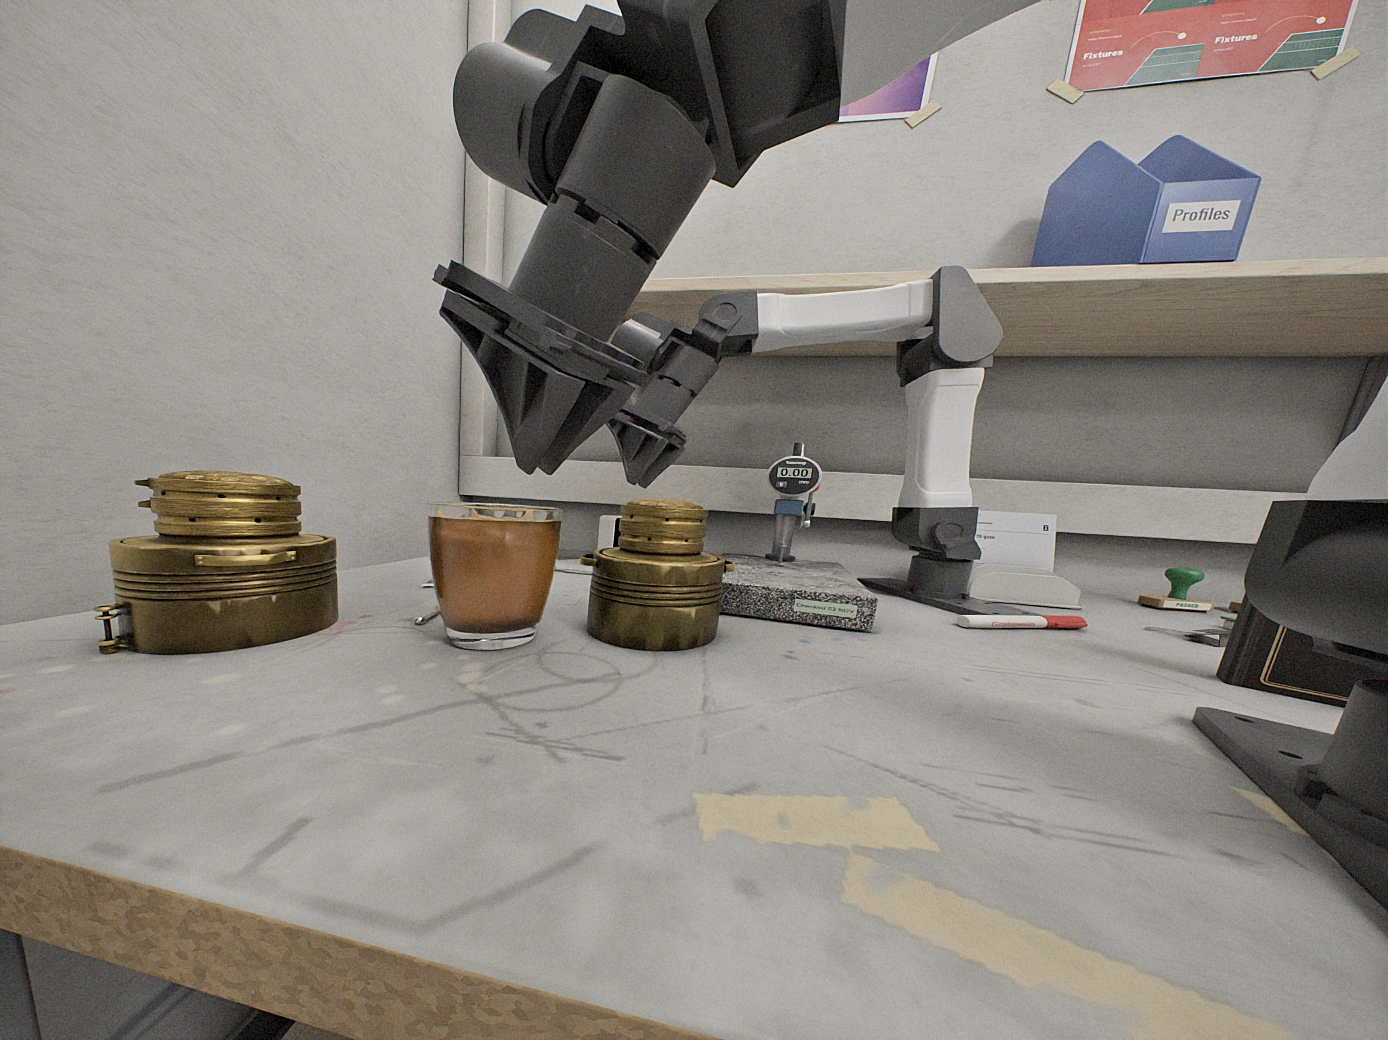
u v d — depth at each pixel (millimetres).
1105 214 483
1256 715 233
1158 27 568
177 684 196
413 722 176
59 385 326
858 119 643
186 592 224
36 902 110
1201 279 428
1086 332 560
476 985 87
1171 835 137
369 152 546
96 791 128
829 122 187
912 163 641
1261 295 450
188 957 102
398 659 239
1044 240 585
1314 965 98
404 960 89
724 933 97
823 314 446
